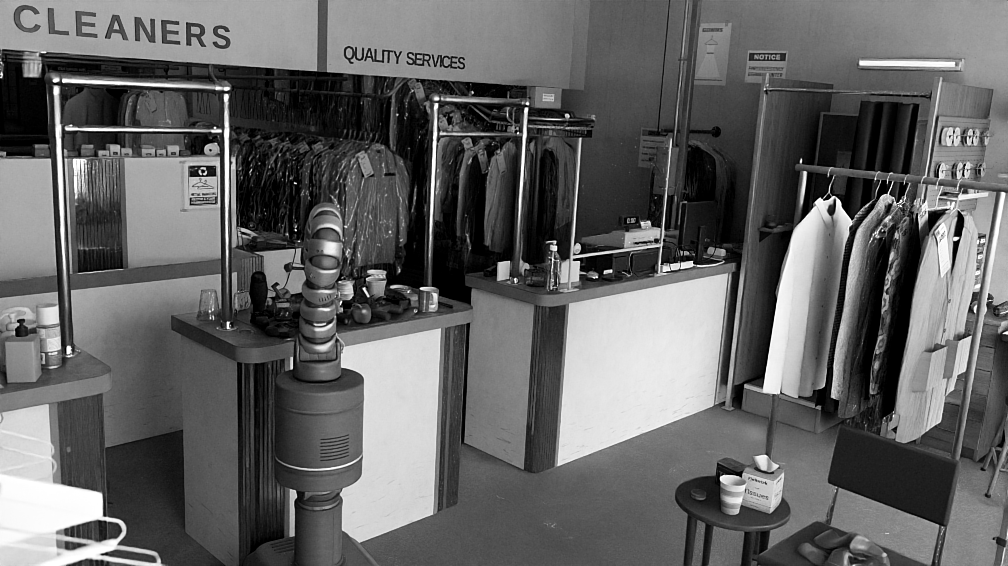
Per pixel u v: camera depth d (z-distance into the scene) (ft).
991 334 15.374
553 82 22.390
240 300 11.505
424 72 19.382
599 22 22.668
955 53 16.794
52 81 8.749
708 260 17.160
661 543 12.233
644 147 22.085
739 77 20.042
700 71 20.730
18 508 3.227
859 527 13.046
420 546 11.782
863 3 17.909
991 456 16.131
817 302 10.918
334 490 9.394
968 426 15.808
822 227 10.673
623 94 22.378
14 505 3.215
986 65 16.441
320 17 17.285
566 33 22.398
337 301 11.454
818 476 14.800
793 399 17.022
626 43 22.143
